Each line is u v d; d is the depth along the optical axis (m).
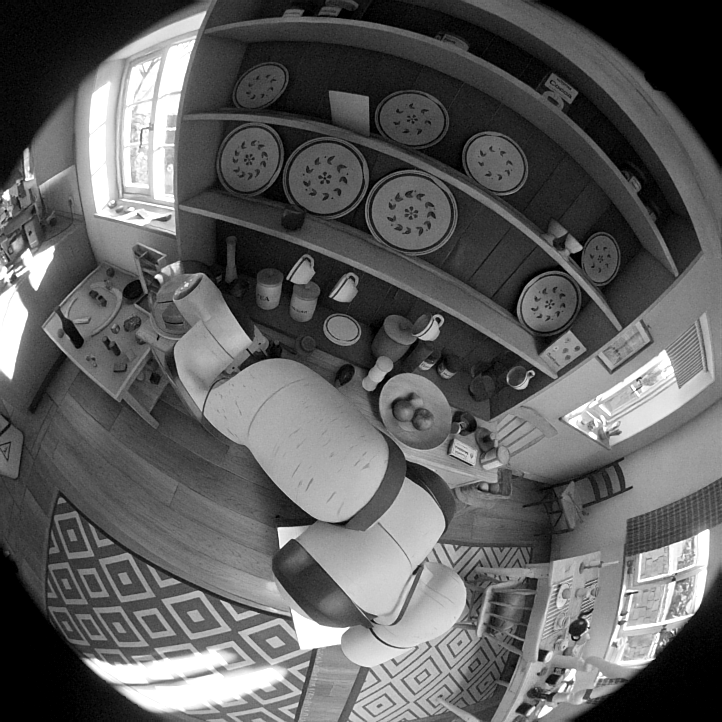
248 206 0.599
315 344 0.840
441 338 0.991
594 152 0.214
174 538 0.920
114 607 0.404
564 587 0.751
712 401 0.548
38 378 0.677
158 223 0.805
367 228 0.704
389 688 0.675
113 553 0.641
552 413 1.200
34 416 0.642
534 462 1.763
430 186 0.548
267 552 1.110
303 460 0.170
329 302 0.982
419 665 0.839
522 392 0.878
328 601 0.136
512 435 1.485
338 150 0.510
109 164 0.538
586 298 0.639
